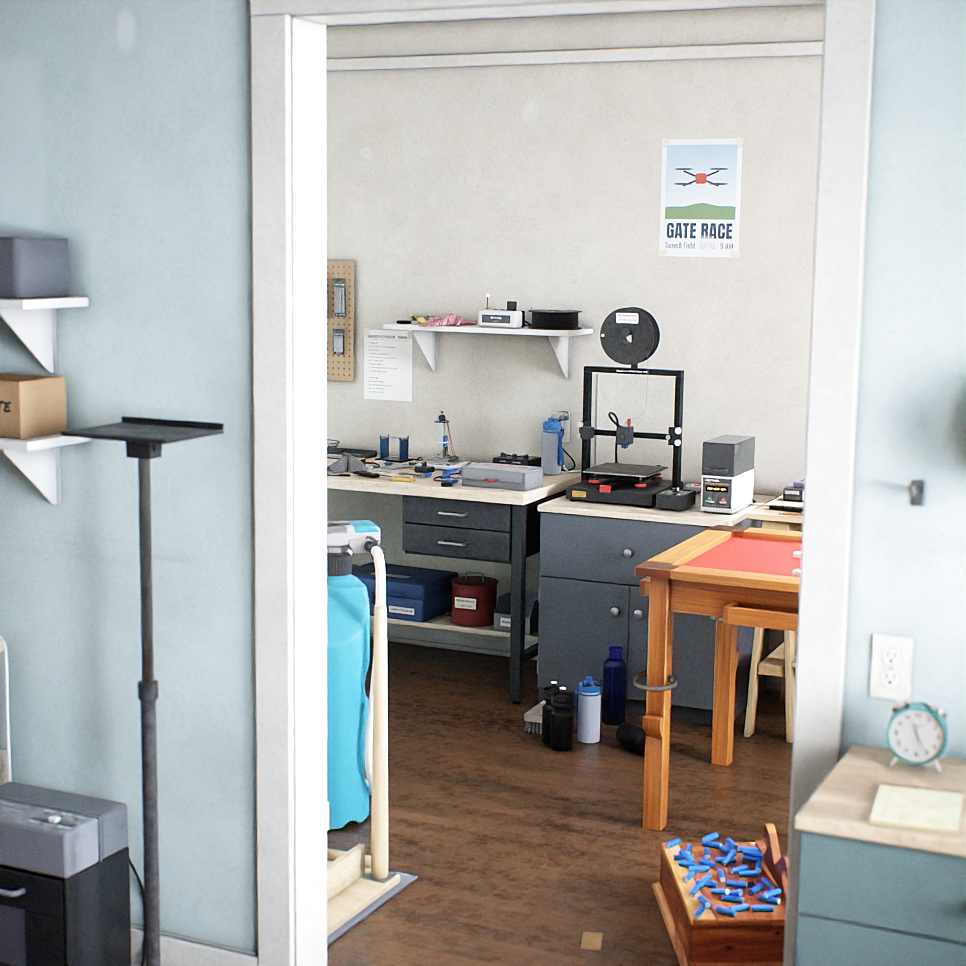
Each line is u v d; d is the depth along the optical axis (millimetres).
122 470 3560
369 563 6612
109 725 3667
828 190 2832
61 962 3460
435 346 6478
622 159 6062
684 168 5968
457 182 6351
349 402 6678
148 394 3505
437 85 6333
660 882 4202
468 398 6452
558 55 6092
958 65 2734
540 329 6045
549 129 6165
